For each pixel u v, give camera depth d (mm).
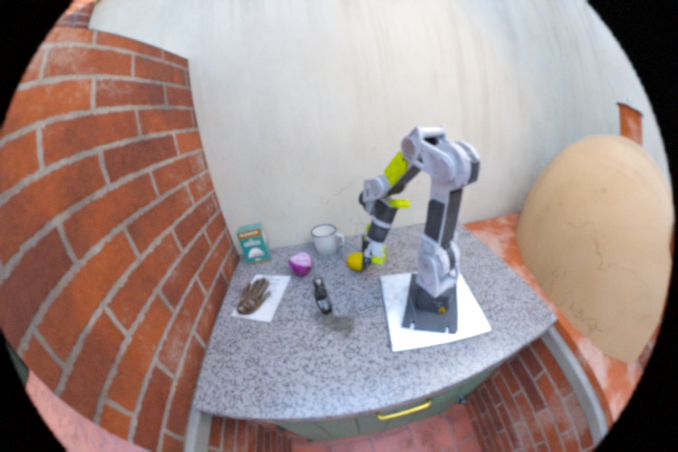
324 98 576
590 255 241
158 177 373
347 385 327
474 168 261
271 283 621
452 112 614
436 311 418
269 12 404
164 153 394
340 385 329
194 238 511
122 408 123
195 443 212
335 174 699
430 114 618
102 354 143
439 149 289
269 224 761
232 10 374
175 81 397
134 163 291
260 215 741
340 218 778
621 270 128
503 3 306
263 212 737
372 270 616
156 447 129
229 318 505
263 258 719
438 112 614
